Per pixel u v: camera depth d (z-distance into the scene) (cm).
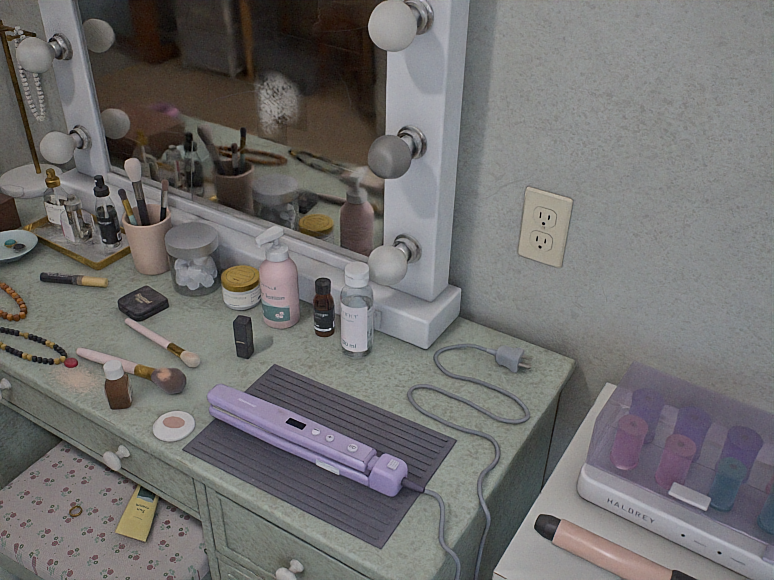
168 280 133.7
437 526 92.7
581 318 116.8
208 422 106.2
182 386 109.9
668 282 106.3
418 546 90.4
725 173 95.1
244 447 102.1
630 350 114.9
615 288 111.2
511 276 120.0
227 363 116.2
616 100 97.9
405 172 102.7
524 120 106.1
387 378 114.1
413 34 92.4
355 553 89.5
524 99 104.6
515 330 124.8
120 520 126.9
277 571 98.4
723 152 94.0
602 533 94.7
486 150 111.5
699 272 103.1
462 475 99.2
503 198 113.9
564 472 102.6
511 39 101.4
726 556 89.6
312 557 97.2
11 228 145.5
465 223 119.8
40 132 169.4
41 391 113.2
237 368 115.3
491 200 115.2
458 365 116.7
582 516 96.8
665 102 94.8
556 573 90.1
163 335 121.4
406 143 102.3
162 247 132.2
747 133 91.5
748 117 90.6
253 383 112.3
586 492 97.4
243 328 113.7
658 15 90.4
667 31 90.7
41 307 126.8
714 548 90.0
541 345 123.4
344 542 90.7
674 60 91.9
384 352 118.9
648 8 90.6
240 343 115.6
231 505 102.0
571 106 101.5
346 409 108.2
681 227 101.4
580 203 107.6
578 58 97.9
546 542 93.5
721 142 93.5
